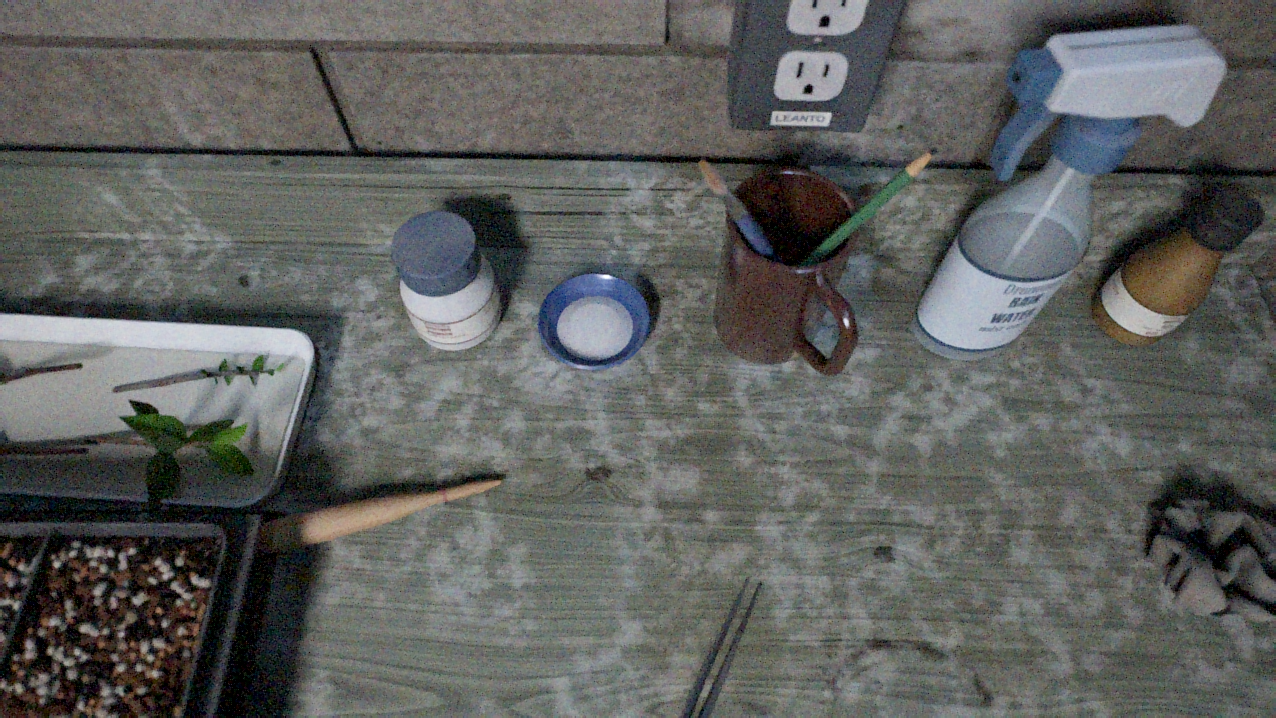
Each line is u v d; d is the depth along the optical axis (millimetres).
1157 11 403
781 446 470
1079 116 356
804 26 356
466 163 488
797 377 493
